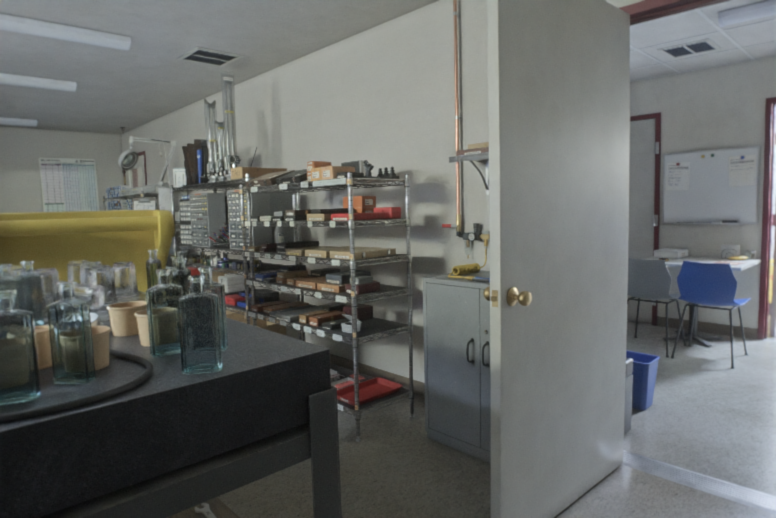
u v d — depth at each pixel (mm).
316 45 3856
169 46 3760
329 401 1130
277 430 1051
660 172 5078
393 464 2531
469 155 2692
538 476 1931
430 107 3189
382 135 3525
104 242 2470
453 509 2133
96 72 4361
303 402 1093
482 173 2943
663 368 3865
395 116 3418
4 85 4647
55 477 776
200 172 4367
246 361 1051
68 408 800
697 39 3868
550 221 1891
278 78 4418
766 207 4441
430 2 3095
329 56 3881
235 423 985
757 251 4527
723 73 4604
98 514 818
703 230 4836
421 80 3225
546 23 1813
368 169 2889
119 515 841
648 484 2268
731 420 2897
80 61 4031
